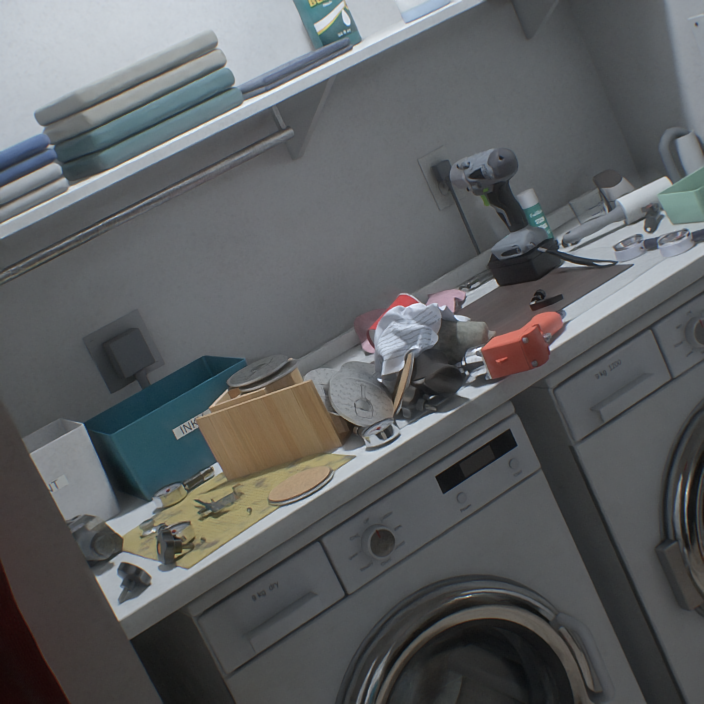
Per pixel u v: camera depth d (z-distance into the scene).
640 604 2.394
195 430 2.365
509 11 3.018
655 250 2.429
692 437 2.384
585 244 2.687
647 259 2.398
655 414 2.386
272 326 2.796
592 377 2.325
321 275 2.840
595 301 2.299
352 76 2.863
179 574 1.948
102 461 2.460
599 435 2.338
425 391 2.153
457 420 2.101
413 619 2.149
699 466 2.368
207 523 2.098
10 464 1.611
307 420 2.169
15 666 1.548
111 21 2.650
